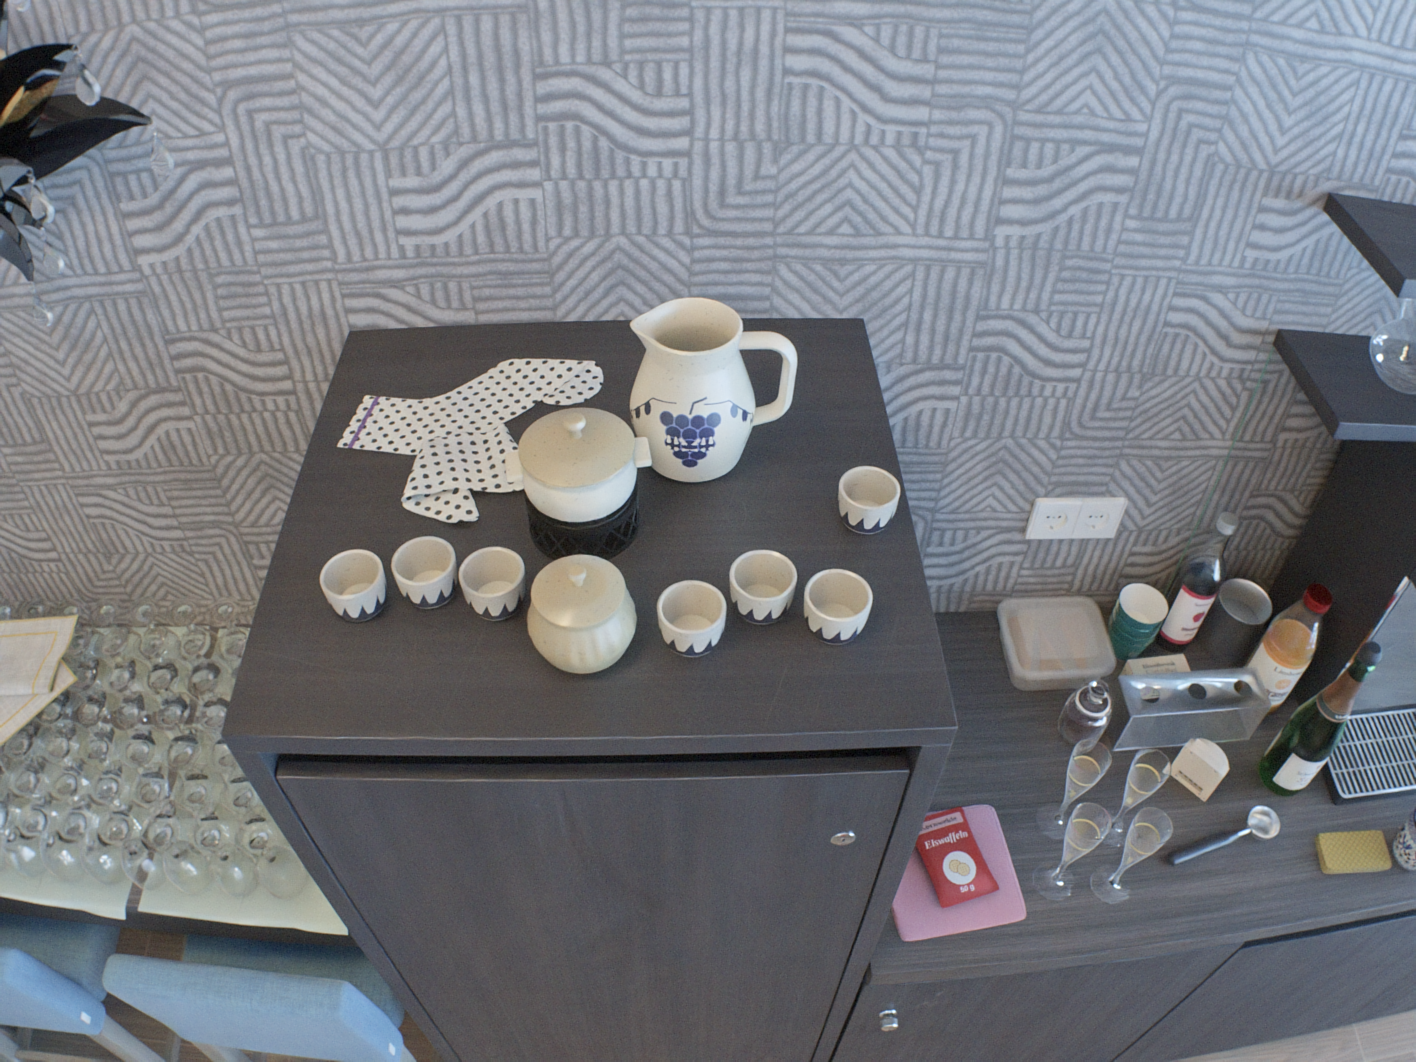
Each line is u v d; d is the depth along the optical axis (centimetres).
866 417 116.2
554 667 92.8
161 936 218.3
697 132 110.3
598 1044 154.3
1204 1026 173.4
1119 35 101.1
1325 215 116.9
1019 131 110.4
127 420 135.7
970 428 143.3
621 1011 141.9
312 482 108.6
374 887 110.0
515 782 93.3
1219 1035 180.8
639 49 102.8
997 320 130.0
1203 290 126.2
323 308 124.8
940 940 133.8
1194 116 108.0
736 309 128.0
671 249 121.4
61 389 130.6
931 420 142.1
